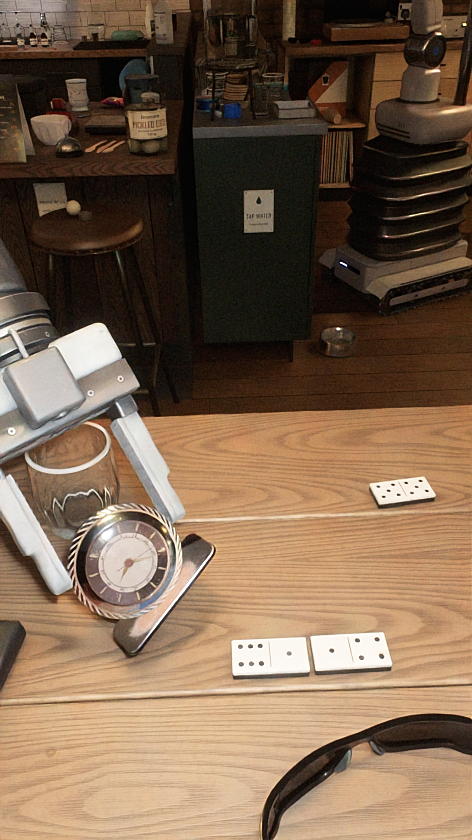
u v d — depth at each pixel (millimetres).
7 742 379
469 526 512
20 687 407
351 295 3203
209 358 2732
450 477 559
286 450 594
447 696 397
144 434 412
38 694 403
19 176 1994
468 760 366
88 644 431
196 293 3246
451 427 618
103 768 366
